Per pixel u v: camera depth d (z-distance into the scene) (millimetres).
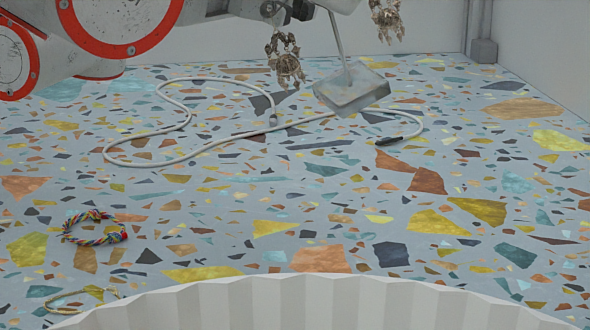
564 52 1534
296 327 446
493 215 1153
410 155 1330
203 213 1141
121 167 1266
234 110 1489
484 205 1180
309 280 444
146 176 1240
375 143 1356
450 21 1813
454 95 1587
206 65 1714
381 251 1060
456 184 1239
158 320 426
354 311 446
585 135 1425
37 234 1077
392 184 1234
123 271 1003
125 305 413
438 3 1795
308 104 1524
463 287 988
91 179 1226
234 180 1235
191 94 1558
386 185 1231
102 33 547
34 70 866
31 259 1021
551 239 1095
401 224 1125
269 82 1627
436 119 1473
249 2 833
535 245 1080
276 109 1497
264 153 1324
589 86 1466
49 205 1150
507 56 1735
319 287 443
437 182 1244
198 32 1712
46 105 1494
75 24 536
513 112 1515
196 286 433
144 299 423
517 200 1196
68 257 1028
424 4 1789
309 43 1766
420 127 1421
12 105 1492
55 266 1008
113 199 1171
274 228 1108
